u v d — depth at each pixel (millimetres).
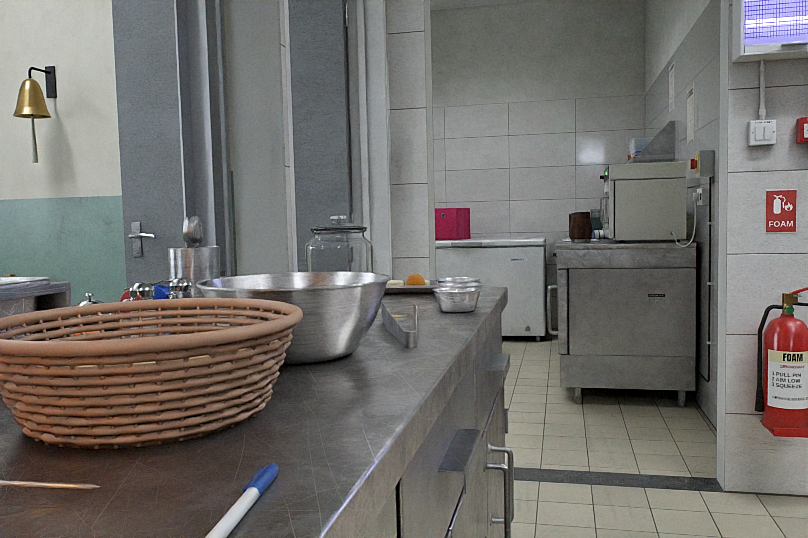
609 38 6259
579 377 3924
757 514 2472
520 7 6408
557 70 6379
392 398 662
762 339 2600
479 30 6505
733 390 2636
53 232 3237
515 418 3711
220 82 2875
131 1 2929
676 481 2792
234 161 1797
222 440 547
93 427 520
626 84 6257
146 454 518
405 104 2828
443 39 6585
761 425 2623
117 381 499
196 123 1804
